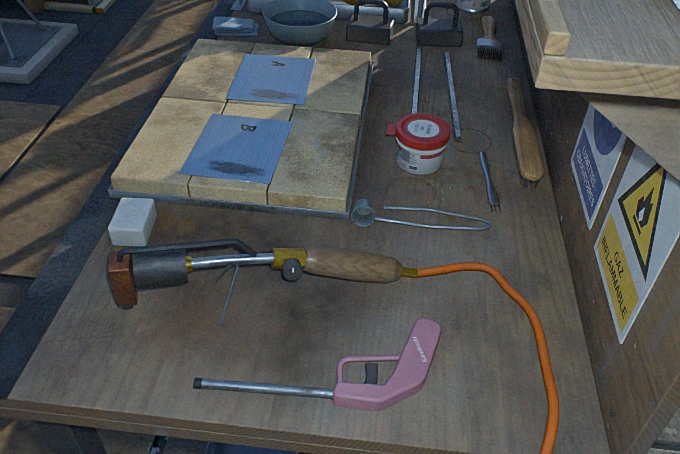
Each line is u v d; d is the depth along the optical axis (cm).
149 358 69.0
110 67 277.8
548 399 64.8
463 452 62.0
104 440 146.4
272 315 74.0
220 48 116.7
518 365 69.7
